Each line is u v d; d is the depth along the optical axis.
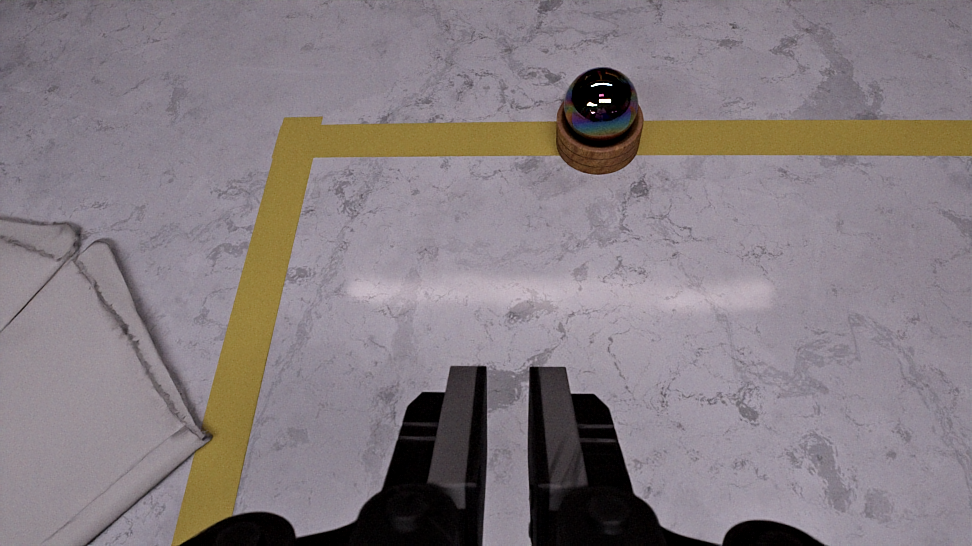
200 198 0.454
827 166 0.419
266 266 0.420
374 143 0.464
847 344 0.359
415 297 0.400
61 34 0.563
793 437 0.338
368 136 0.468
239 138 0.479
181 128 0.490
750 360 0.360
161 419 0.366
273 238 0.431
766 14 0.493
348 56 0.511
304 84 0.501
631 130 0.418
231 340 0.396
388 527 0.070
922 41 0.465
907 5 0.485
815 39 0.475
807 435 0.337
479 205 0.429
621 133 0.405
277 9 0.549
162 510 0.349
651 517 0.071
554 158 0.442
